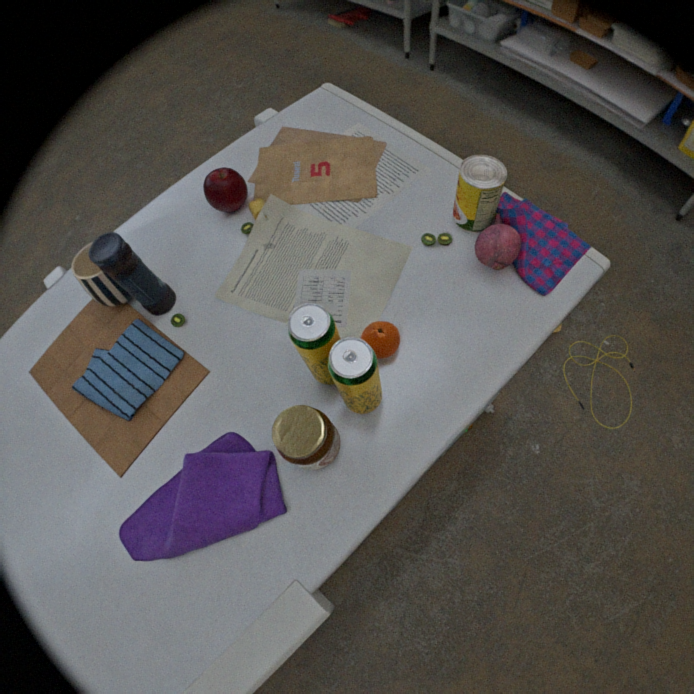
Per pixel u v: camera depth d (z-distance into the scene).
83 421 0.558
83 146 2.016
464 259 0.644
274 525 0.515
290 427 0.457
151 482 0.532
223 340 0.601
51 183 1.926
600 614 1.242
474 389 0.573
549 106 2.027
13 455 0.543
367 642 1.228
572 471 1.398
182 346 0.599
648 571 1.282
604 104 1.620
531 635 1.228
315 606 0.478
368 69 2.139
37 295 1.670
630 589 1.265
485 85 2.083
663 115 1.627
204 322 0.612
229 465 0.524
